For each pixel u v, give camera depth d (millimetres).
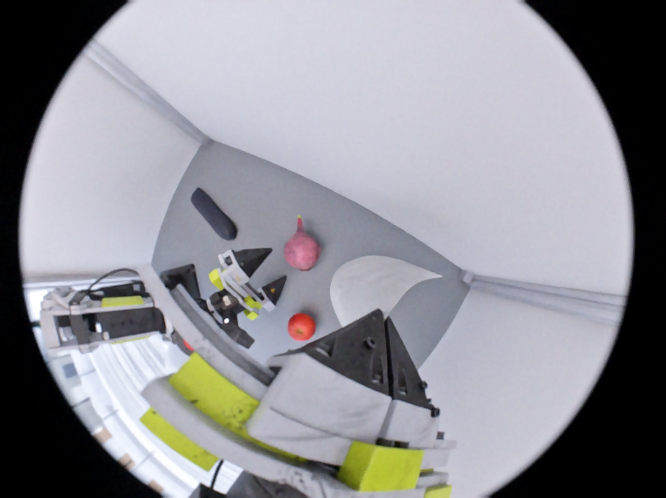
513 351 128
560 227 53
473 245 212
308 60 83
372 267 202
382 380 53
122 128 166
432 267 365
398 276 159
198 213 434
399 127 116
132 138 209
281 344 380
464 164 103
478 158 87
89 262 176
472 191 123
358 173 246
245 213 417
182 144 388
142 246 388
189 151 432
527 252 113
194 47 70
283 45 71
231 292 251
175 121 295
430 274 182
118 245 281
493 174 87
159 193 393
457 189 138
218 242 418
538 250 93
